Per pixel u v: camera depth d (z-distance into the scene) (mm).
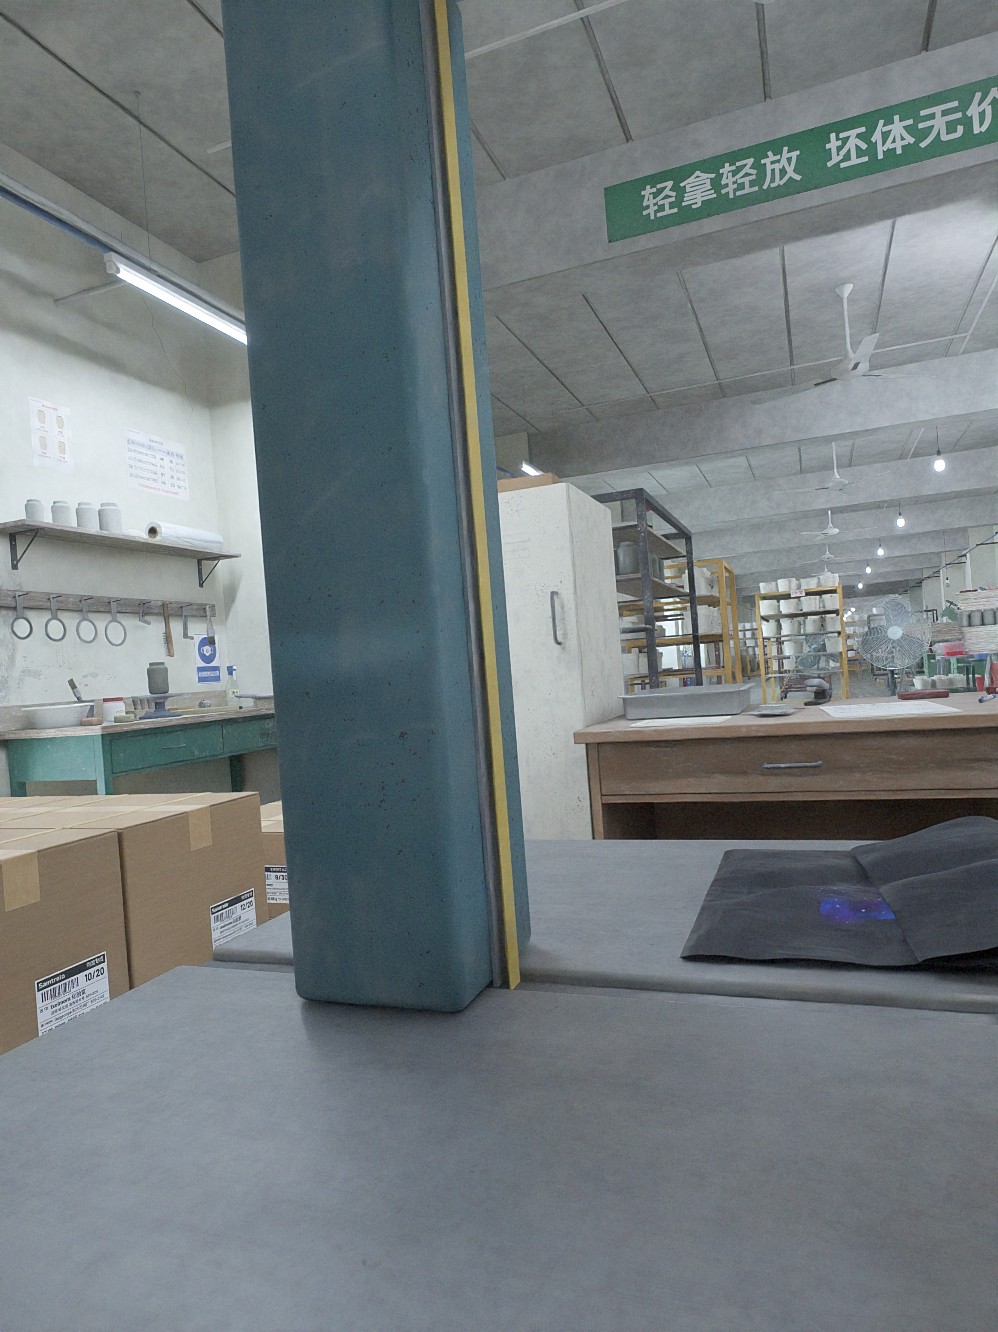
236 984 382
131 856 1076
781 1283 177
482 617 359
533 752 1881
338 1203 216
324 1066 294
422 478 328
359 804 339
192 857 1178
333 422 339
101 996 1018
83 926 1002
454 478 355
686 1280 180
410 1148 239
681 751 1623
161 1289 190
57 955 965
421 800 329
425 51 355
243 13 349
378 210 329
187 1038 326
